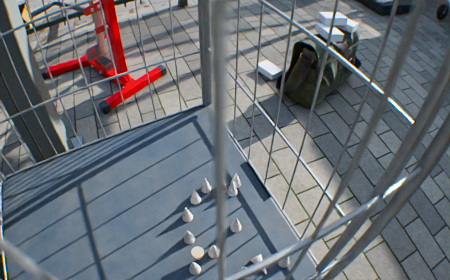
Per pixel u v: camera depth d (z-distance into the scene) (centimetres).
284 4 207.9
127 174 87.7
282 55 160.1
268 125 125.6
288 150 117.2
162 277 68.4
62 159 90.7
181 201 82.4
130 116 128.3
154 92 138.6
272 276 69.1
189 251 73.2
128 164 90.0
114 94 131.9
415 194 103.7
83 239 73.6
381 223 41.0
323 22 118.7
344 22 118.1
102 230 75.7
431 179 108.1
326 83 126.1
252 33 175.4
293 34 176.6
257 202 82.5
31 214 77.0
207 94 98.8
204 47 85.3
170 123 101.2
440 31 209.7
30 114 84.7
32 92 79.8
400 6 212.5
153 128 99.7
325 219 23.0
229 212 80.5
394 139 122.1
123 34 176.8
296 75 126.8
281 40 171.0
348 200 102.8
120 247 72.9
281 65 153.8
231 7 200.8
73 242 72.7
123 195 83.0
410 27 10.4
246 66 152.3
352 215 27.3
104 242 73.5
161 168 89.3
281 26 183.1
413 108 136.5
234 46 164.9
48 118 89.3
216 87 8.3
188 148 94.4
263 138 121.0
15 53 68.2
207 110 105.3
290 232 76.7
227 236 76.0
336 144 119.6
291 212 100.1
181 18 188.9
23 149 115.7
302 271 69.8
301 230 95.7
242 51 161.6
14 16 63.6
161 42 168.3
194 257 72.2
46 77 148.6
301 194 104.6
